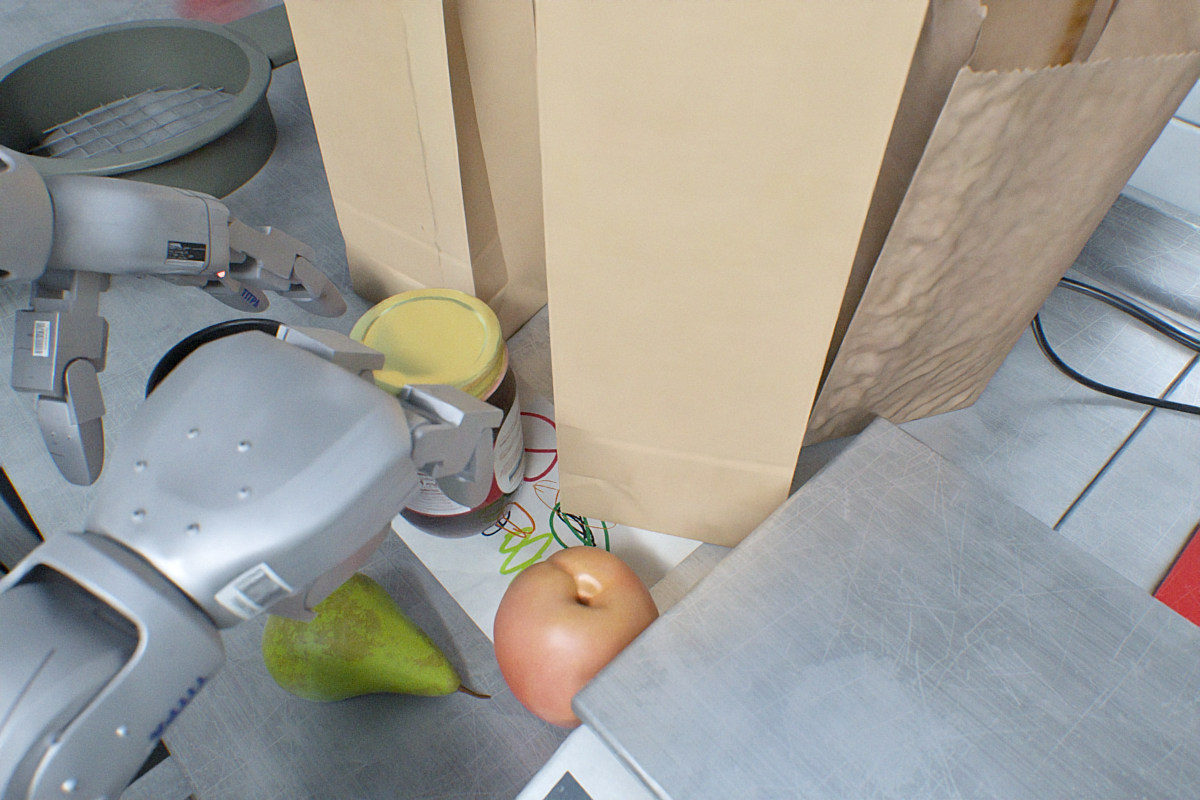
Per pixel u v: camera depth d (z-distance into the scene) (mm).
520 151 502
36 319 358
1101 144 338
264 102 708
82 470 375
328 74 476
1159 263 570
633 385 389
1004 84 306
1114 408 534
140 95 771
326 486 249
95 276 367
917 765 310
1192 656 337
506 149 496
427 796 387
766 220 309
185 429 256
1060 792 304
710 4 252
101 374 556
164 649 222
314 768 395
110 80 762
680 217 313
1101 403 537
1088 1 390
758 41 260
